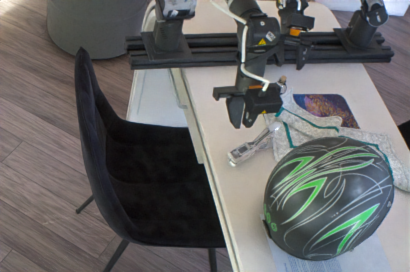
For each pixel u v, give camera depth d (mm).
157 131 1916
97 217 2298
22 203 2333
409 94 2727
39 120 2581
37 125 2565
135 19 2650
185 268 2173
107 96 2668
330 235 1180
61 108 2623
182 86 1706
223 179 1454
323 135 1496
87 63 1587
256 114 1158
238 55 1194
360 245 1347
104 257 2198
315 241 1206
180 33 1610
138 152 1888
